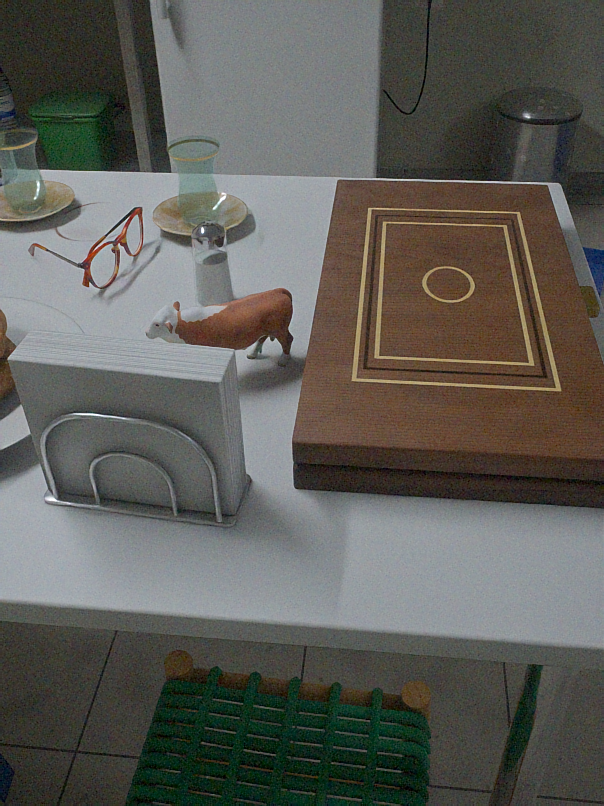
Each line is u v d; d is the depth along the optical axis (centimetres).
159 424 52.8
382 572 54.4
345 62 190.9
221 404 51.5
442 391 61.7
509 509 58.6
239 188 103.0
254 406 68.5
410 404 60.5
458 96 254.0
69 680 131.1
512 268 76.0
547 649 50.1
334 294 73.1
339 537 56.9
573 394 61.1
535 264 76.6
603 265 231.8
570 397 60.8
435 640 50.8
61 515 59.0
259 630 52.1
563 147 233.4
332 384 62.7
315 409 60.3
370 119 198.8
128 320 79.3
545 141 230.7
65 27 253.5
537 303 71.1
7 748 122.3
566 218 94.6
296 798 77.0
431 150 265.9
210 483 56.4
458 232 82.0
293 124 201.7
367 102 196.2
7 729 124.7
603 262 231.8
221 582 54.0
